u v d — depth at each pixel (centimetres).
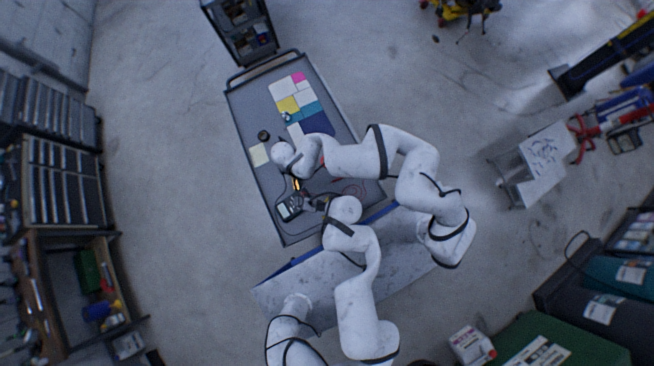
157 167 184.3
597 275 133.3
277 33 201.7
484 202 174.7
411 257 87.2
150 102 195.3
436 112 186.0
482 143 181.7
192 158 184.3
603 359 72.0
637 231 137.6
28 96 101.5
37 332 74.9
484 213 173.4
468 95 188.5
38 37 133.5
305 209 64.2
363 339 34.6
